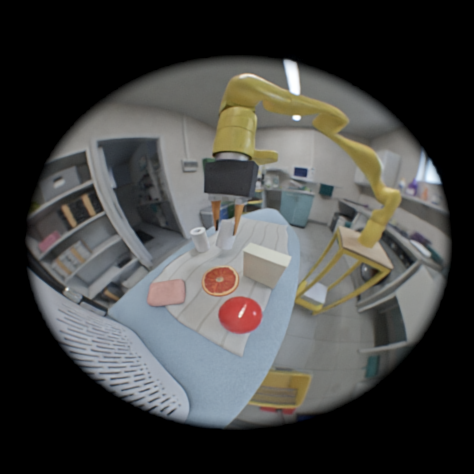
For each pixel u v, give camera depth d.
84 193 0.298
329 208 1.944
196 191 1.757
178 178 1.316
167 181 1.174
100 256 0.606
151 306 0.155
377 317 0.354
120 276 0.854
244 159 0.132
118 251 0.823
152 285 0.174
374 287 0.470
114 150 0.844
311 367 0.264
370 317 0.406
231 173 0.147
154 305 0.146
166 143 0.819
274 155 0.126
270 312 0.155
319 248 1.515
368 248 0.284
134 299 0.159
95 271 0.537
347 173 1.215
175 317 0.142
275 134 1.354
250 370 0.067
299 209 1.852
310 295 0.675
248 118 0.078
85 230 0.412
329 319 0.598
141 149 1.369
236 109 0.064
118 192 2.143
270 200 2.582
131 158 1.728
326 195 1.718
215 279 0.219
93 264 0.520
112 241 0.618
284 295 0.182
